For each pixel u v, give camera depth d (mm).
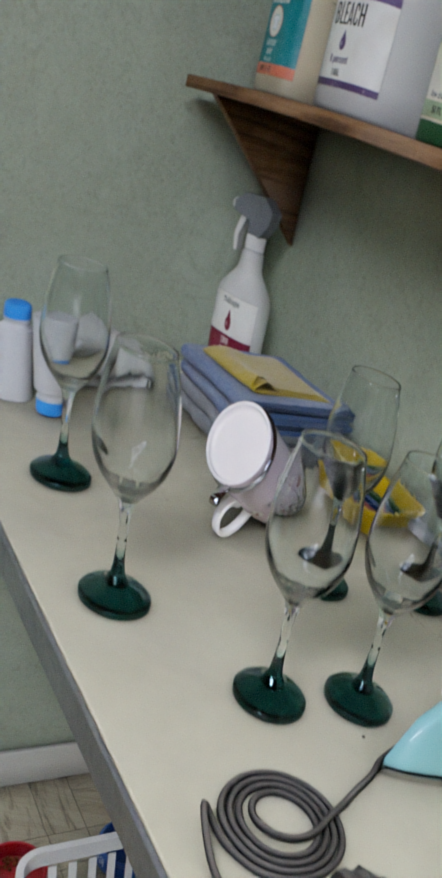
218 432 911
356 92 874
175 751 643
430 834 666
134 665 711
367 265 1190
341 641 860
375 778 700
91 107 1125
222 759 654
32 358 1056
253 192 1347
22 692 1692
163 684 704
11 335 1015
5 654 1618
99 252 1276
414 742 694
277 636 826
